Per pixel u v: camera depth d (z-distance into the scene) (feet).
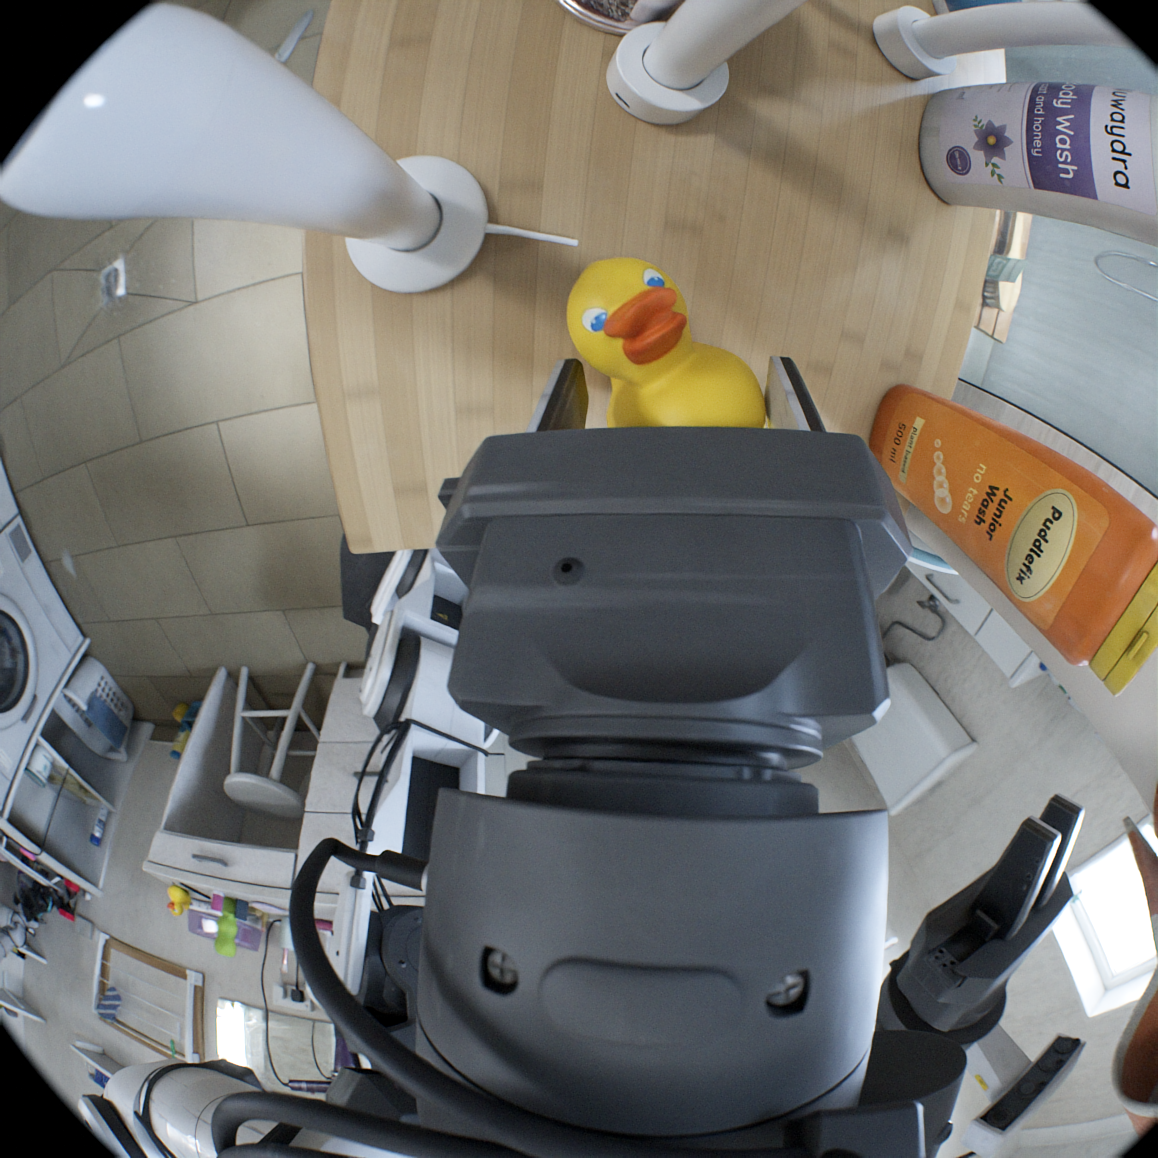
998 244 1.267
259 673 4.018
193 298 1.718
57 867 1.345
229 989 2.049
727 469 0.282
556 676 0.228
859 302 0.628
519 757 3.987
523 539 0.283
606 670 0.228
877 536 0.274
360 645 4.125
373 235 0.272
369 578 3.056
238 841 3.360
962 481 0.591
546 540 0.280
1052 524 0.426
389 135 0.332
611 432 0.311
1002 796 3.018
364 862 0.282
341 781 3.111
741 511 0.271
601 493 0.283
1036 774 2.669
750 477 0.277
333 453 0.616
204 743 3.211
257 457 2.679
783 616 0.237
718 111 0.389
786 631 0.233
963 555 0.912
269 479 2.824
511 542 0.283
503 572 0.272
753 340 0.656
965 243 0.543
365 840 1.083
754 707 0.201
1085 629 0.383
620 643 0.240
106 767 3.163
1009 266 1.043
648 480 0.284
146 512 2.508
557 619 0.252
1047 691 2.666
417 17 0.197
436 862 0.179
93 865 2.075
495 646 0.248
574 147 0.410
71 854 1.934
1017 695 2.999
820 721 0.221
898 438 0.729
